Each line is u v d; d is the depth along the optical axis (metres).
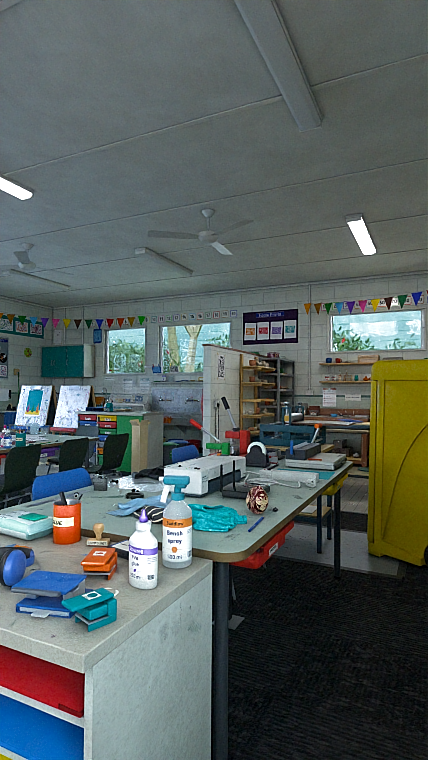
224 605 1.234
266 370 6.726
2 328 8.749
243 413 6.413
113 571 1.068
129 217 4.746
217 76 2.635
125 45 2.406
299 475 2.100
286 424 3.246
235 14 2.203
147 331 8.829
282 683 1.716
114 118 3.046
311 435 3.149
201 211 4.595
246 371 6.520
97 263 6.454
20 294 8.598
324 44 2.388
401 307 6.233
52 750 0.836
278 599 2.414
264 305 7.806
